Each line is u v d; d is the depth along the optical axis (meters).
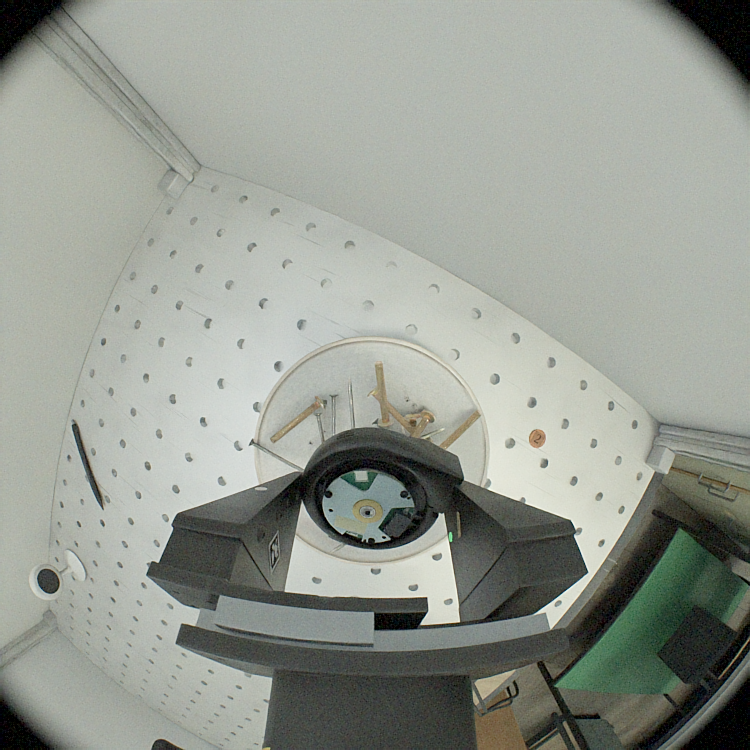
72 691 0.259
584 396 0.314
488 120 0.115
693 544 0.908
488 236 0.218
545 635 0.053
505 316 0.320
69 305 0.285
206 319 0.338
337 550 0.279
